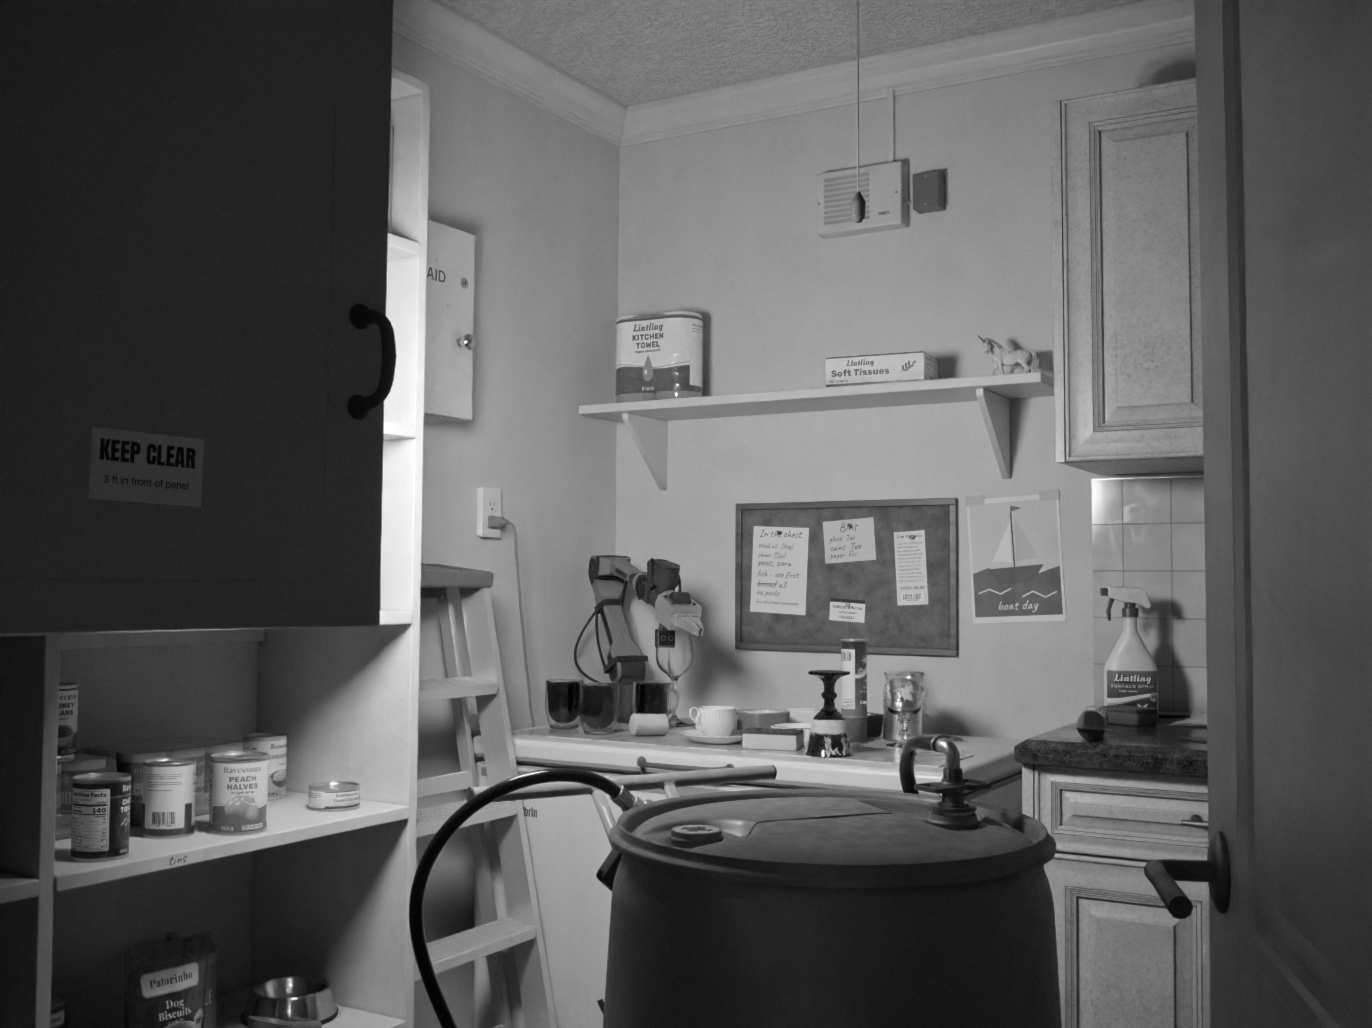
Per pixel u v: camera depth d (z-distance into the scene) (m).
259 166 1.035
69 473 0.915
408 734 2.296
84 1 0.933
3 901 1.648
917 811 1.683
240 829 2.001
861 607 3.169
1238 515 0.989
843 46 3.122
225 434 1.006
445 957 2.497
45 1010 1.697
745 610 3.326
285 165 1.053
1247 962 0.947
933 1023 1.302
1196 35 1.128
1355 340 0.690
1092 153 2.611
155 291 0.967
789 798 1.704
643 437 3.376
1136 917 2.277
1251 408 0.938
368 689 2.348
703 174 3.466
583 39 3.092
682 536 3.439
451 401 2.786
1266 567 0.895
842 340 3.242
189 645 2.361
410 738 2.296
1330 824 0.740
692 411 3.286
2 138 0.887
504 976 2.767
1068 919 2.330
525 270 3.231
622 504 3.537
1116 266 2.576
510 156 3.191
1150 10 2.861
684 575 3.430
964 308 3.090
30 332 0.898
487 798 1.703
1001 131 3.068
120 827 1.819
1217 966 1.057
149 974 1.974
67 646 2.132
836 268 3.260
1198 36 1.119
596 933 2.718
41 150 0.907
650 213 3.542
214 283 1.003
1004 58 3.052
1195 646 2.787
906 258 3.169
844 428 3.227
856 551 3.183
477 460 3.059
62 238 0.916
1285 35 0.830
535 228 3.270
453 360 2.794
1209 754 1.091
